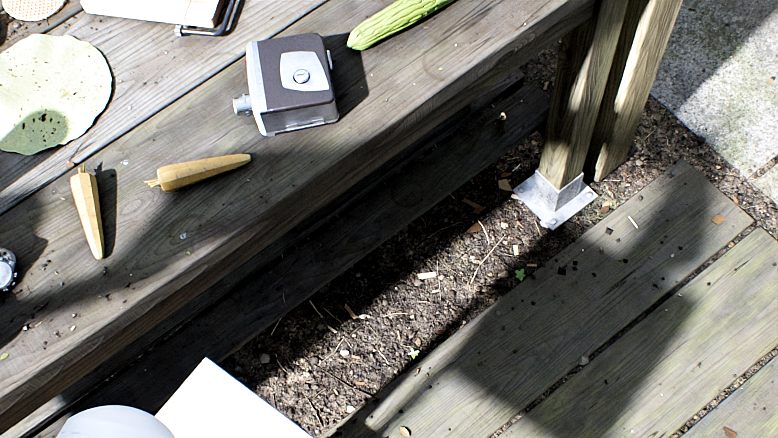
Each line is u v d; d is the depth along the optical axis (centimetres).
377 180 167.8
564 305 181.9
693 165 193.2
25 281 103.9
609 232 187.4
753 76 200.7
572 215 189.7
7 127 112.8
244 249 116.2
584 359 176.3
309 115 106.4
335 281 188.7
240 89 112.6
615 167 191.9
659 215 188.4
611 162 187.1
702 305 179.5
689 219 187.4
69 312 101.7
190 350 156.7
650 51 151.9
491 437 172.6
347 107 110.1
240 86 112.8
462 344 180.4
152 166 108.9
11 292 103.4
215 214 105.4
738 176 191.2
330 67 109.6
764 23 206.3
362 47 112.2
